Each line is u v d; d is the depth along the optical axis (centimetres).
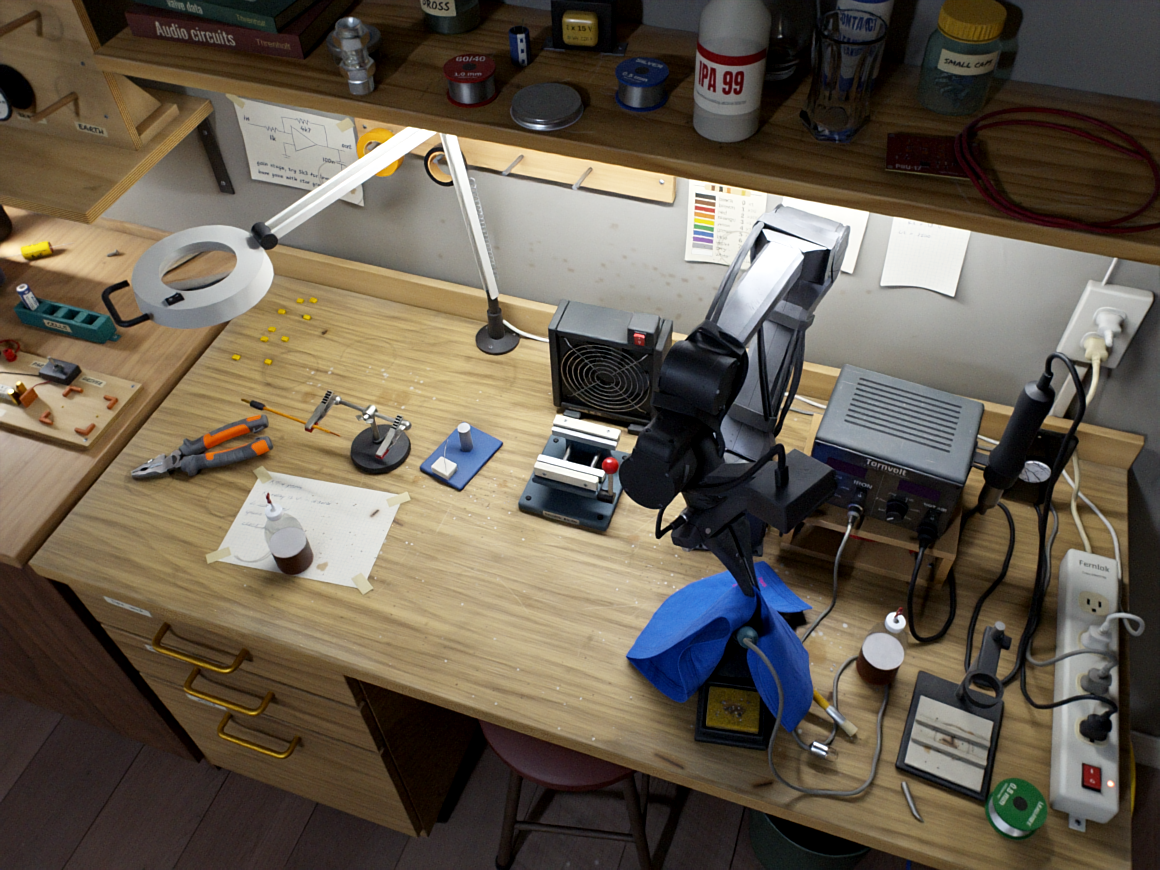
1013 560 124.0
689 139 96.4
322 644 117.9
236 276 111.5
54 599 138.8
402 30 111.4
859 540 124.9
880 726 109.7
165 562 125.9
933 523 113.7
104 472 135.7
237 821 183.3
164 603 122.0
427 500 131.6
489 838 180.6
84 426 139.6
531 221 139.0
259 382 146.3
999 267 119.7
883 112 98.9
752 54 88.8
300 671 127.3
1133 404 128.1
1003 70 102.3
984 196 88.4
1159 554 146.6
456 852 179.1
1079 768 102.6
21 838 182.0
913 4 100.5
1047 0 96.1
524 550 126.2
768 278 98.2
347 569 124.6
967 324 127.4
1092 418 132.0
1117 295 115.2
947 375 134.8
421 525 129.0
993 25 91.3
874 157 93.9
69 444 138.8
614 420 140.3
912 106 99.5
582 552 125.8
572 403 139.3
